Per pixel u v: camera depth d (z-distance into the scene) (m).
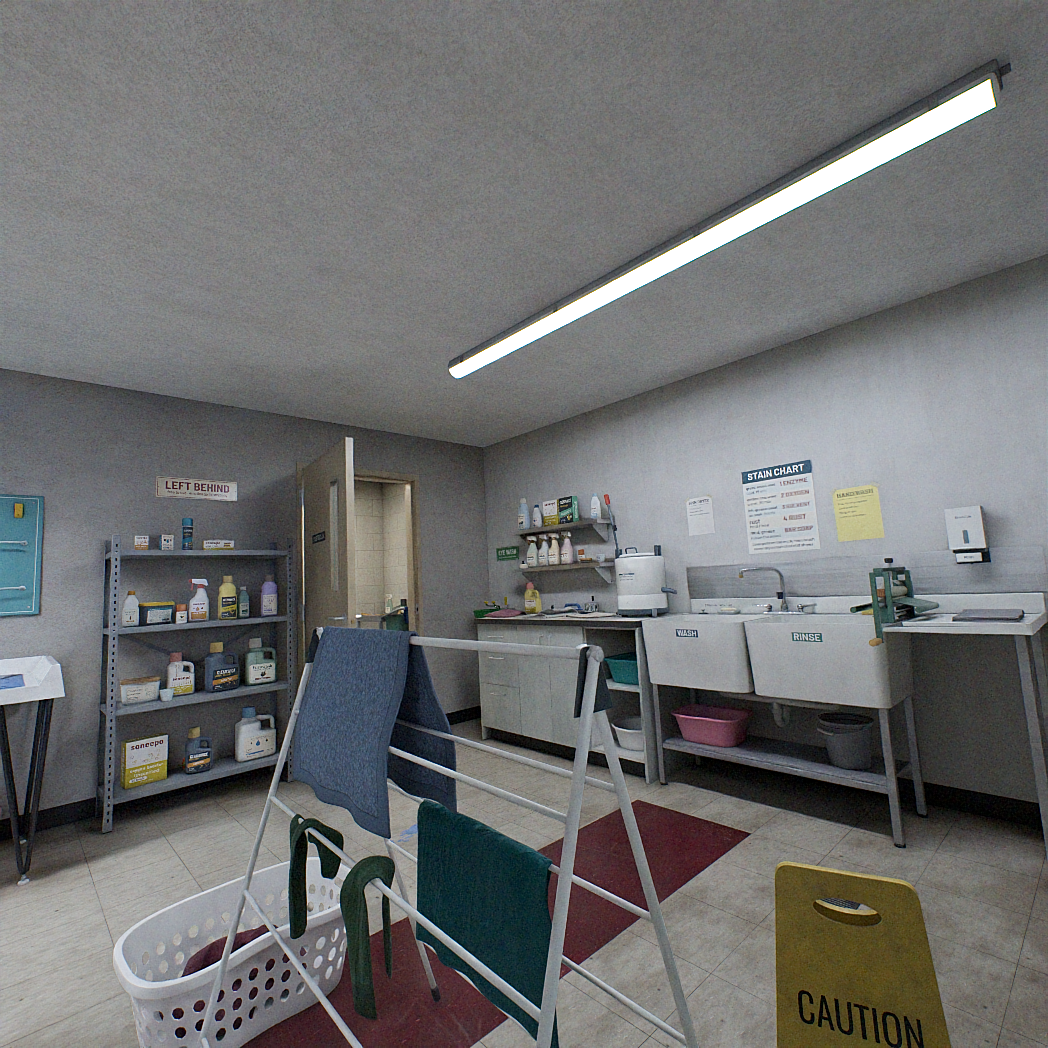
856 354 2.946
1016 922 1.752
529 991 0.934
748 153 1.743
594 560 4.189
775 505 3.221
